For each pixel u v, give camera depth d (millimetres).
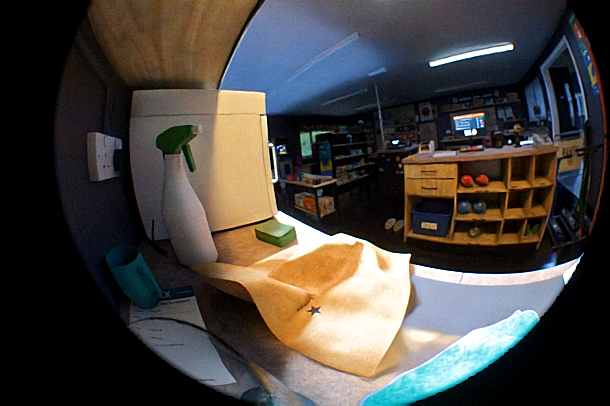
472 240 986
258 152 483
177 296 104
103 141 106
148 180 248
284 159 5075
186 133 236
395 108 5826
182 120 332
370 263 222
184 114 337
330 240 258
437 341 55
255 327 104
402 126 5647
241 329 94
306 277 203
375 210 2491
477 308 71
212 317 98
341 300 158
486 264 691
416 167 1406
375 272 200
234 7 172
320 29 1508
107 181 121
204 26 187
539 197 637
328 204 2277
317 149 4059
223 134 413
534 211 573
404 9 1176
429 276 176
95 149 79
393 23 1416
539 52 968
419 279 176
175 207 206
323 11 1232
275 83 2843
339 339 91
